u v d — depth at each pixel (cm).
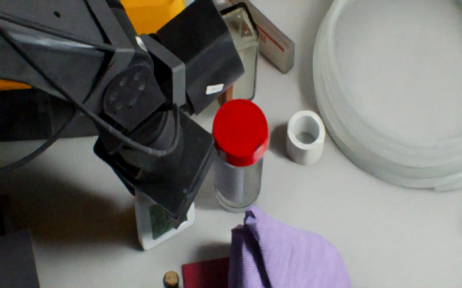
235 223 131.8
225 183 129.0
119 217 131.7
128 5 122.4
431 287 128.9
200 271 128.7
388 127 138.3
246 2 141.5
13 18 89.9
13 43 88.2
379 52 143.3
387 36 144.4
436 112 139.5
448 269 129.9
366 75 141.6
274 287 121.8
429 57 143.2
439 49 143.8
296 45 143.3
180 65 107.4
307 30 144.4
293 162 135.7
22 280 123.5
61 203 132.2
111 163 119.7
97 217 131.6
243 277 122.7
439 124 138.8
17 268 124.1
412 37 144.5
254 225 123.3
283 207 132.9
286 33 144.1
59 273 128.2
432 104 140.0
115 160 115.3
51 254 129.2
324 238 126.4
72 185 133.3
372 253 130.6
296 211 132.7
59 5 98.8
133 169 114.9
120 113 104.4
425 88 141.1
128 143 91.7
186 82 109.3
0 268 124.0
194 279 128.2
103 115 110.0
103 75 99.5
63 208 131.9
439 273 129.7
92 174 134.1
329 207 133.1
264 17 140.6
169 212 118.0
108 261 129.1
